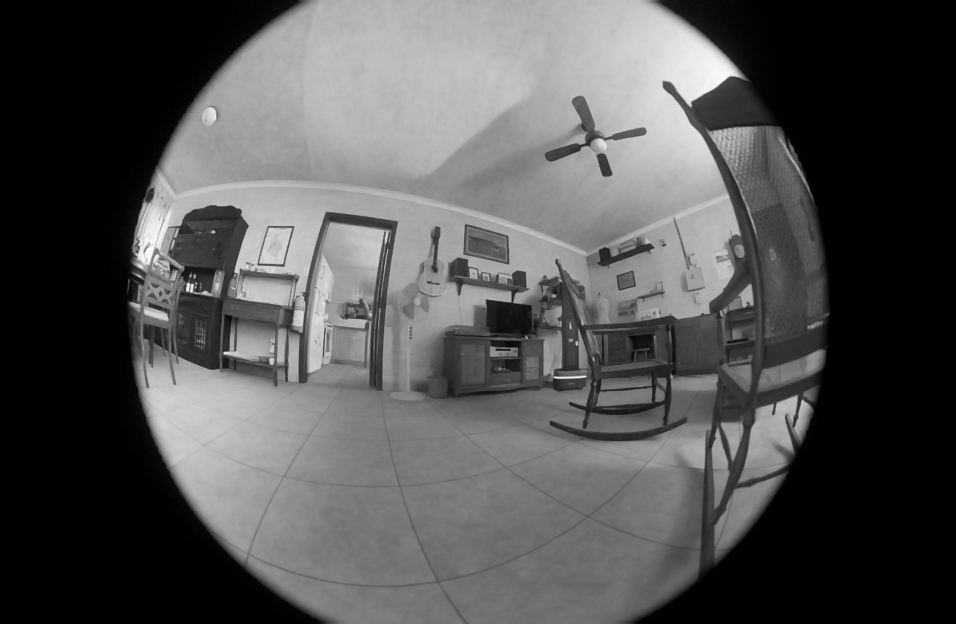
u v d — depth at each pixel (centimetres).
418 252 272.7
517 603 11.2
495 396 230.4
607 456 72.5
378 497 47.4
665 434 74.5
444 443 101.6
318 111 112.5
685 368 205.0
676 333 227.4
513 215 326.0
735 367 35.5
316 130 134.5
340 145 166.3
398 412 150.3
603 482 53.5
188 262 85.8
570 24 46.7
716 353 163.1
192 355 77.0
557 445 94.9
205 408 39.3
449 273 287.5
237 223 135.6
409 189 262.0
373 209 252.6
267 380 149.0
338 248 418.4
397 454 82.2
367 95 115.0
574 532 32.1
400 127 161.4
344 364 444.8
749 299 131.4
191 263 90.3
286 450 54.5
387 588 12.6
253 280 166.4
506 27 61.2
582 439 97.6
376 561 20.2
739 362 34.7
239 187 149.7
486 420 144.9
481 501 52.5
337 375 280.0
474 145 193.2
